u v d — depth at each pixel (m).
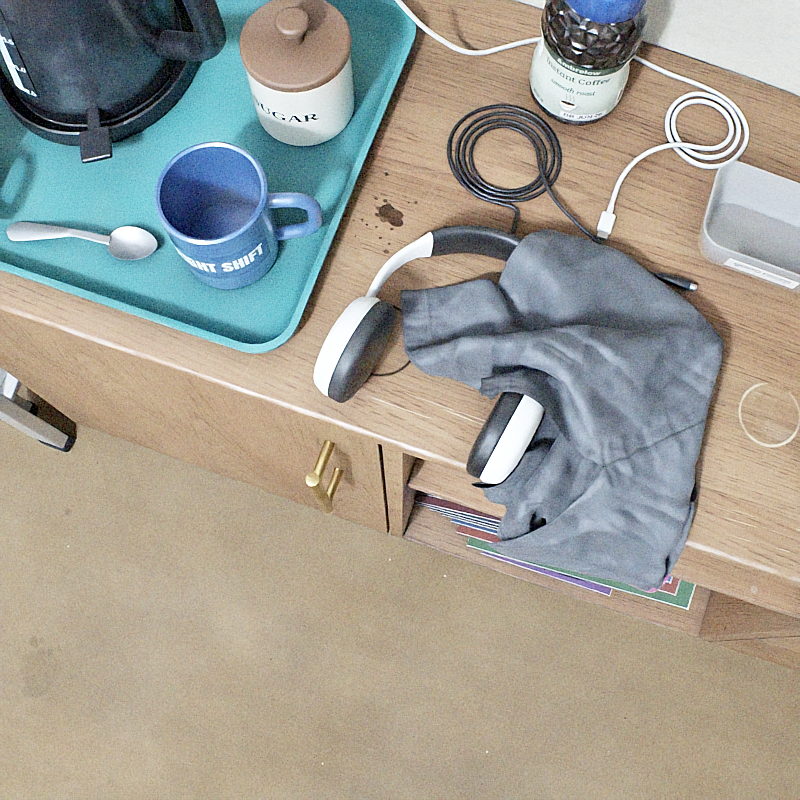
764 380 0.763
